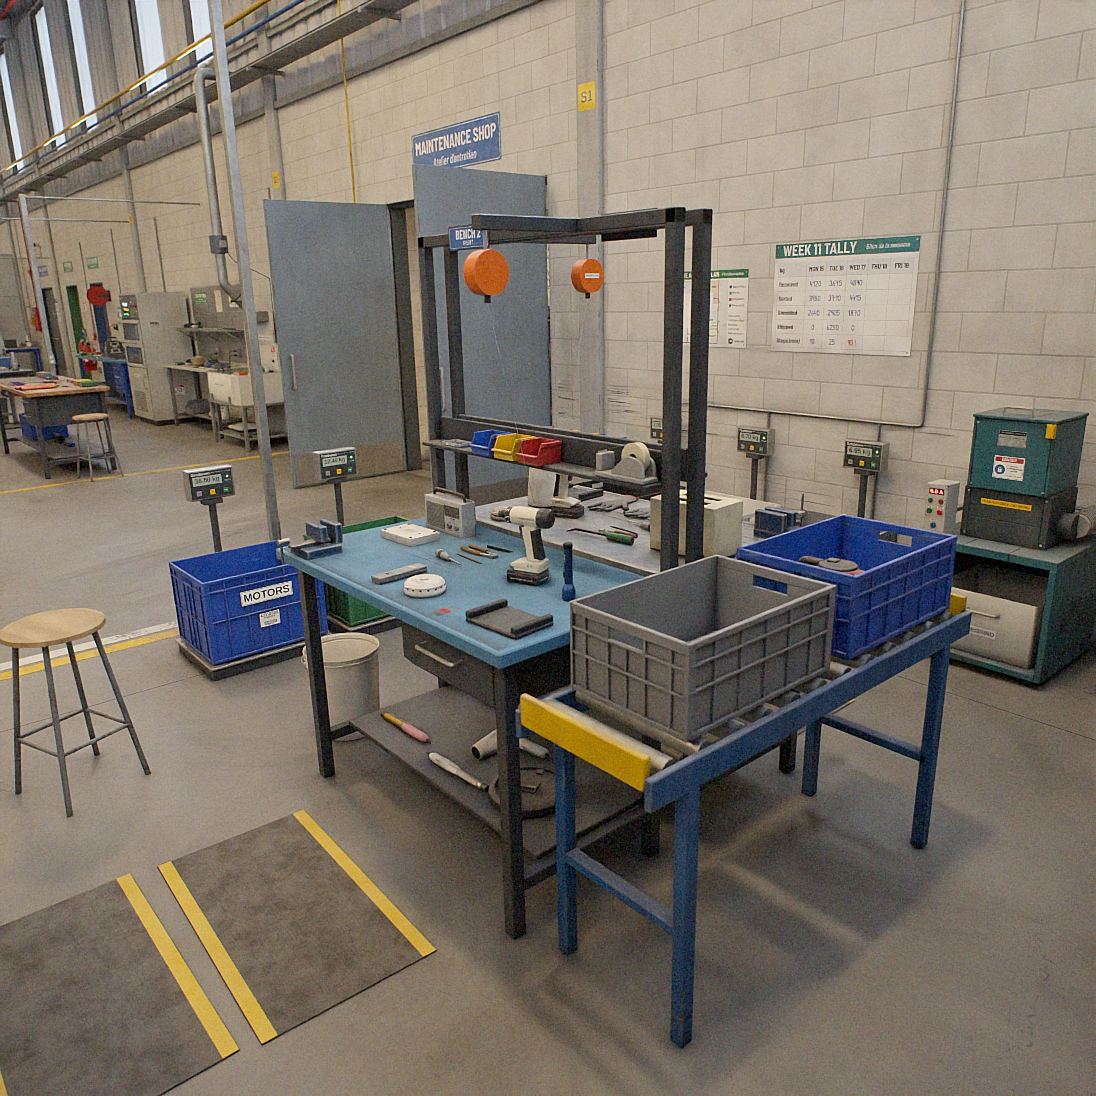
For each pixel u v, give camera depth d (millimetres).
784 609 2039
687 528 2583
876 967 2310
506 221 2365
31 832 2994
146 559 6161
